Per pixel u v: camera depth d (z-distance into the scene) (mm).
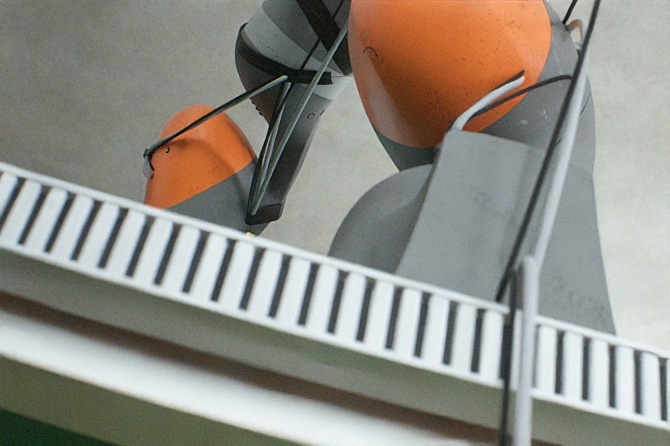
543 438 477
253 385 458
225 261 448
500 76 758
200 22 3076
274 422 450
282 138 1236
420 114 766
